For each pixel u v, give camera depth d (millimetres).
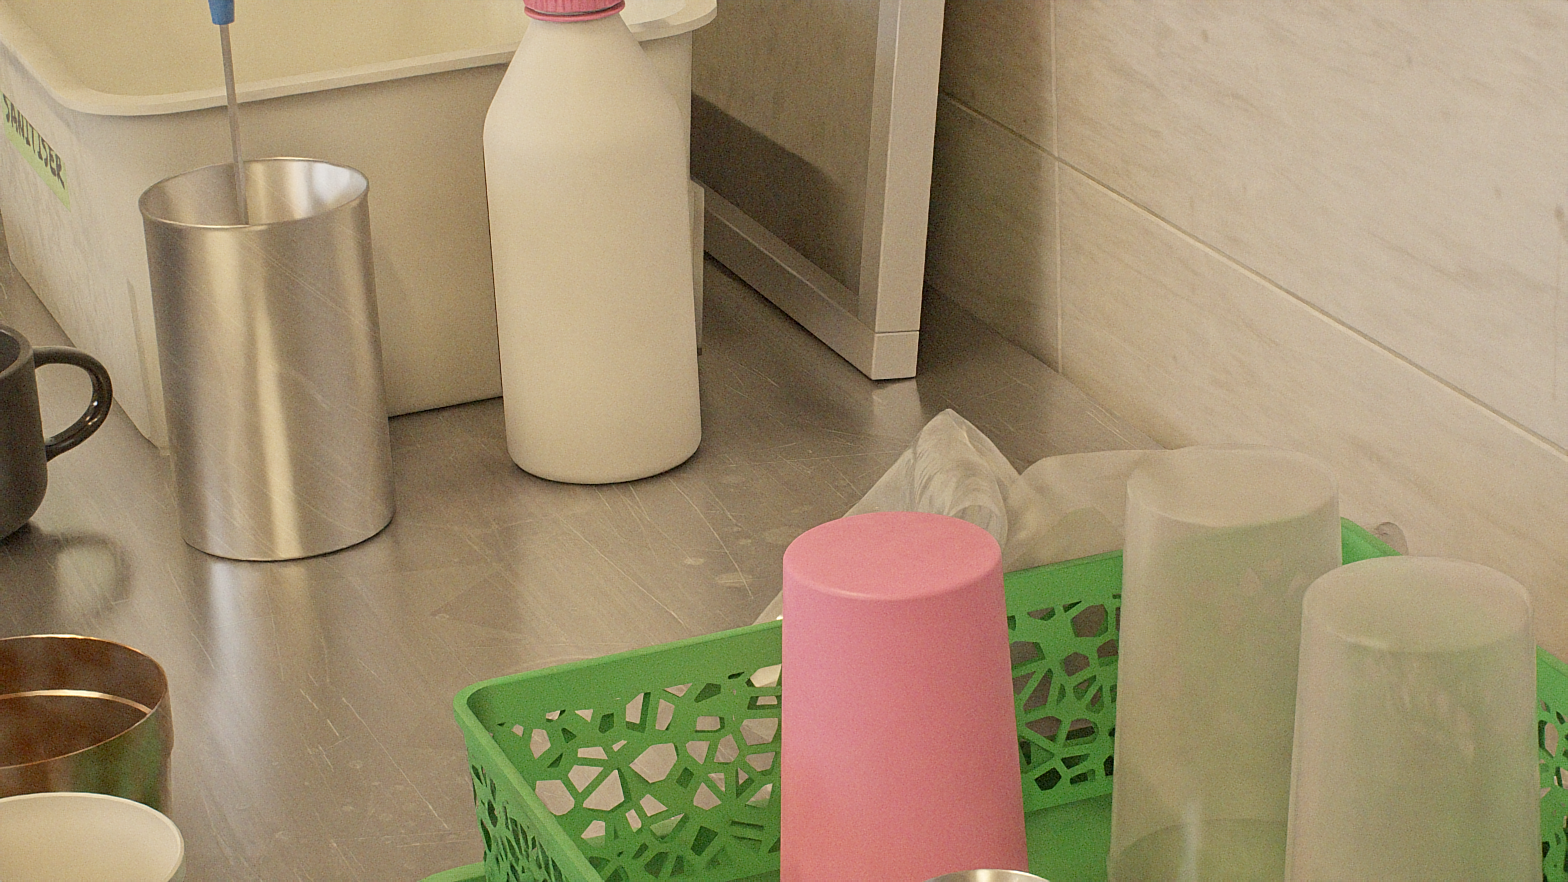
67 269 1550
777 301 1591
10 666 994
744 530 1366
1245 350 1393
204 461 1351
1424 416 1275
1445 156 1231
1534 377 1204
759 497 1396
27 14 1692
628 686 1054
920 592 976
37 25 1695
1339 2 1279
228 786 1187
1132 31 1435
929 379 1506
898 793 992
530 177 1371
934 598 977
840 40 1544
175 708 1244
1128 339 1488
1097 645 1108
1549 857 1031
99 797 892
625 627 1289
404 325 1476
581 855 939
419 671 1263
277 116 1422
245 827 1159
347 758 1202
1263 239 1363
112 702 992
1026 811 1116
